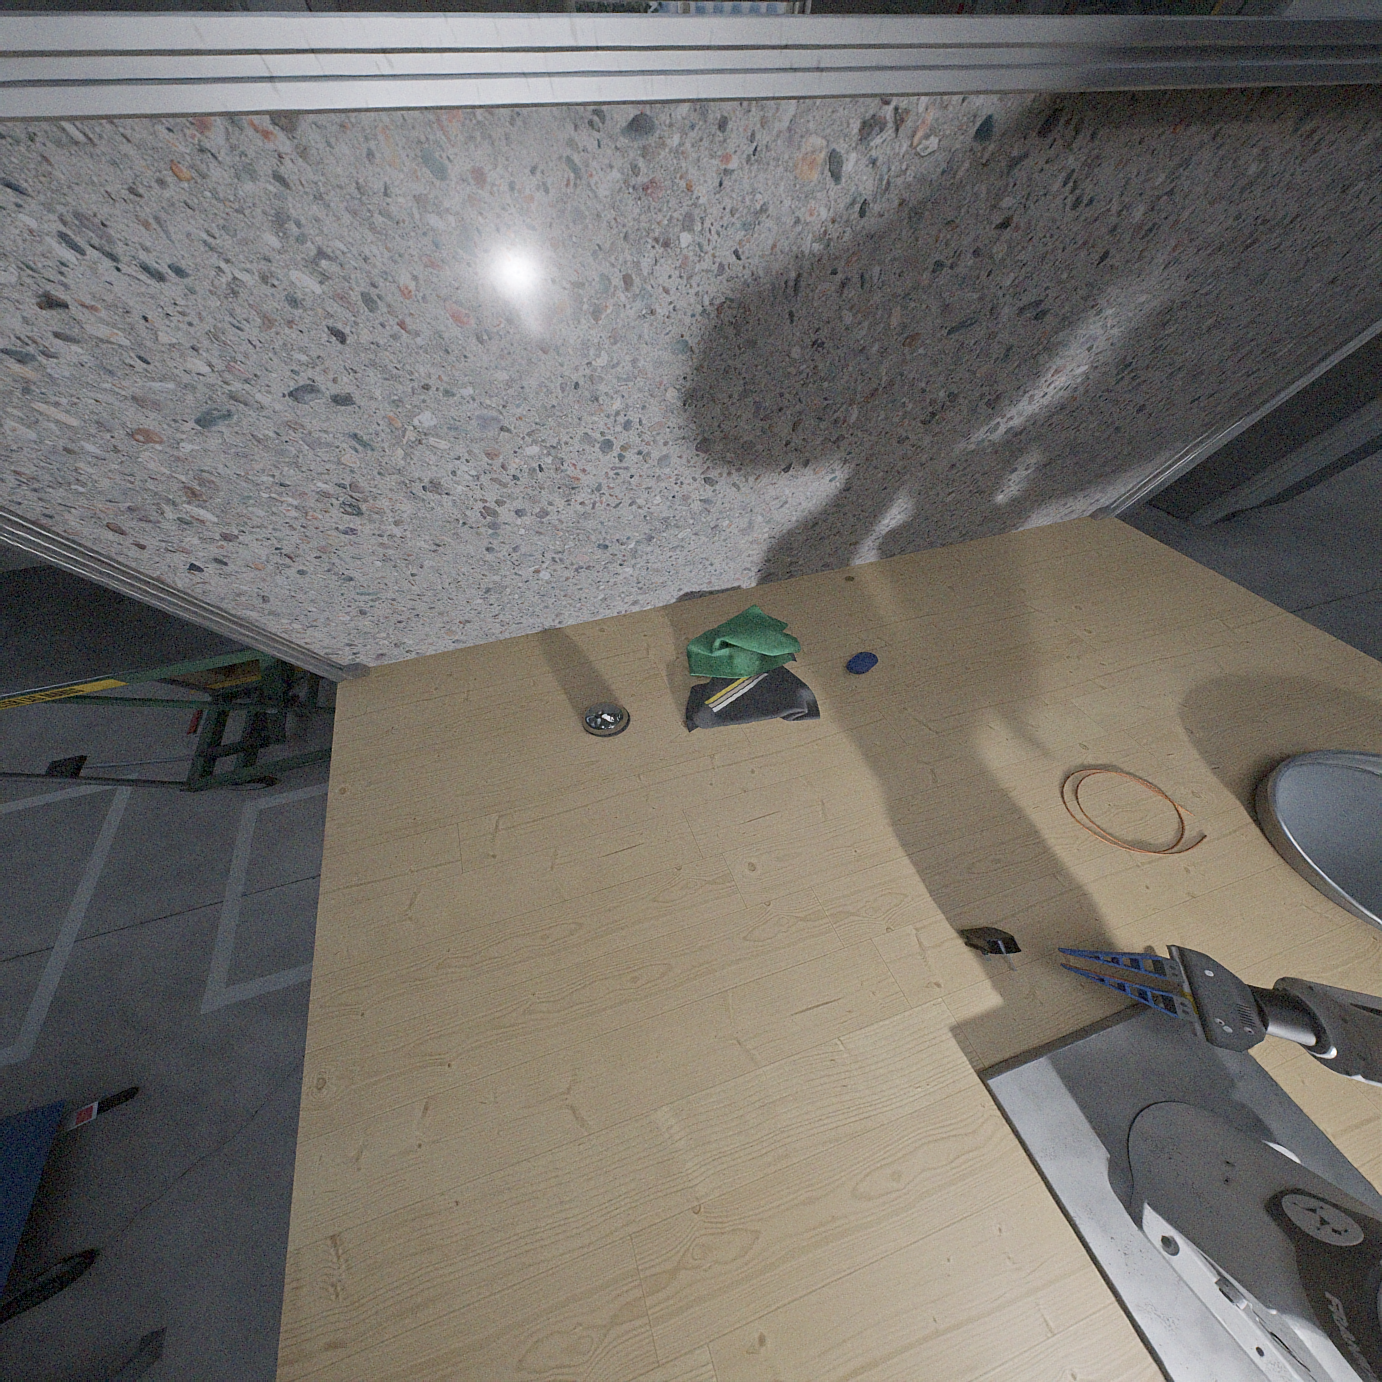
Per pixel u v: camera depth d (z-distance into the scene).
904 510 0.740
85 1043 0.963
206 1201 0.818
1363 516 2.060
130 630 0.718
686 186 0.295
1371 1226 0.277
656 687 0.700
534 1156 0.387
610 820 0.570
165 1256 0.779
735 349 0.407
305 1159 0.389
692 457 0.511
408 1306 0.339
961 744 0.627
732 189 0.303
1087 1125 0.383
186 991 1.017
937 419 0.562
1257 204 0.415
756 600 0.820
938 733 0.639
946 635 0.756
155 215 0.246
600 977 0.466
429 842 0.557
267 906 1.125
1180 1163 0.346
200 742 1.238
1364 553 1.896
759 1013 0.445
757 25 0.230
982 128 0.309
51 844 1.233
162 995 1.013
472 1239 0.359
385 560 0.528
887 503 0.707
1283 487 1.849
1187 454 0.795
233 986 1.020
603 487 0.516
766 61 0.245
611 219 0.300
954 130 0.306
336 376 0.341
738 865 0.533
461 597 0.633
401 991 0.462
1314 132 0.370
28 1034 0.973
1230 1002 0.361
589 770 0.614
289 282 0.285
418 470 0.432
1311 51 0.307
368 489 0.436
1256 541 1.961
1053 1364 0.318
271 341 0.311
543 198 0.282
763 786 0.594
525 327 0.345
